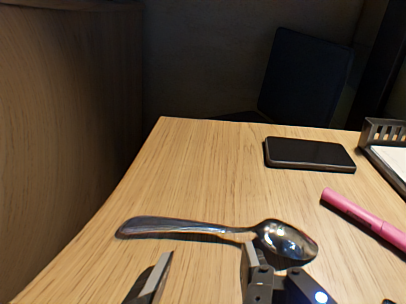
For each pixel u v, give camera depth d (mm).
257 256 160
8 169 530
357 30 1209
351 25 1218
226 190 278
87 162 713
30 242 652
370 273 226
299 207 280
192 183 277
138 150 1130
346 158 387
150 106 1122
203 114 1205
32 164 562
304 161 350
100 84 703
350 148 445
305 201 291
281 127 459
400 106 865
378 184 359
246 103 1241
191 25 1029
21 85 502
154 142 331
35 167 570
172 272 191
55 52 547
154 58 1044
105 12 692
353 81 1183
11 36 484
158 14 982
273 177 318
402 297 218
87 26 624
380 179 373
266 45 1145
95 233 212
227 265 202
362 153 438
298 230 234
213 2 1016
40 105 537
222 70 1140
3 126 498
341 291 206
